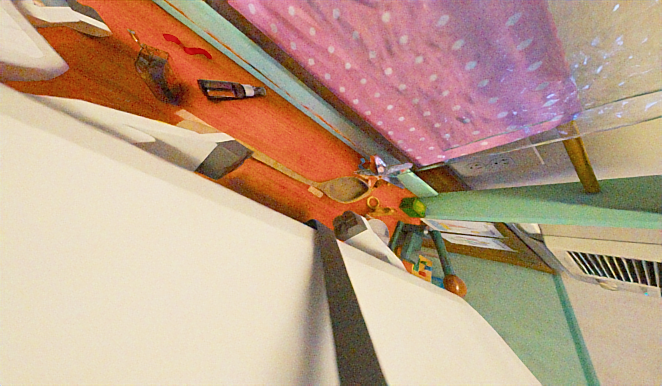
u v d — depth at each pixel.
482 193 0.364
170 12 0.248
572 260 0.482
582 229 0.446
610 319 0.646
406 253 0.320
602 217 0.222
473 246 0.902
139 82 0.205
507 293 0.882
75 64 0.179
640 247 0.367
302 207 0.276
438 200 0.434
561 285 0.782
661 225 0.193
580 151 0.201
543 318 0.751
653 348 0.561
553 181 0.360
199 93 0.241
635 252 0.367
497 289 0.919
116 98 0.189
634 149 0.255
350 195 0.281
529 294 0.828
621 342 0.603
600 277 0.518
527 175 0.371
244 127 0.263
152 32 0.231
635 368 0.559
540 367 0.674
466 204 0.371
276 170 0.271
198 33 0.263
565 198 0.262
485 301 0.917
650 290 0.473
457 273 1.101
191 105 0.230
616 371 0.575
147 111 0.201
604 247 0.400
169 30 0.244
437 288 0.055
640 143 0.245
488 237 0.723
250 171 0.247
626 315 0.630
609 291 0.688
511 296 0.865
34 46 0.077
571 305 0.726
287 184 0.274
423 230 0.340
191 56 0.250
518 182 0.399
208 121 0.236
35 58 0.077
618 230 0.405
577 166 0.219
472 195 0.377
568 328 0.692
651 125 0.223
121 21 0.214
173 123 0.212
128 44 0.211
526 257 0.760
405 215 0.432
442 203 0.419
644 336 0.584
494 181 0.426
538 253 0.693
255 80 0.301
